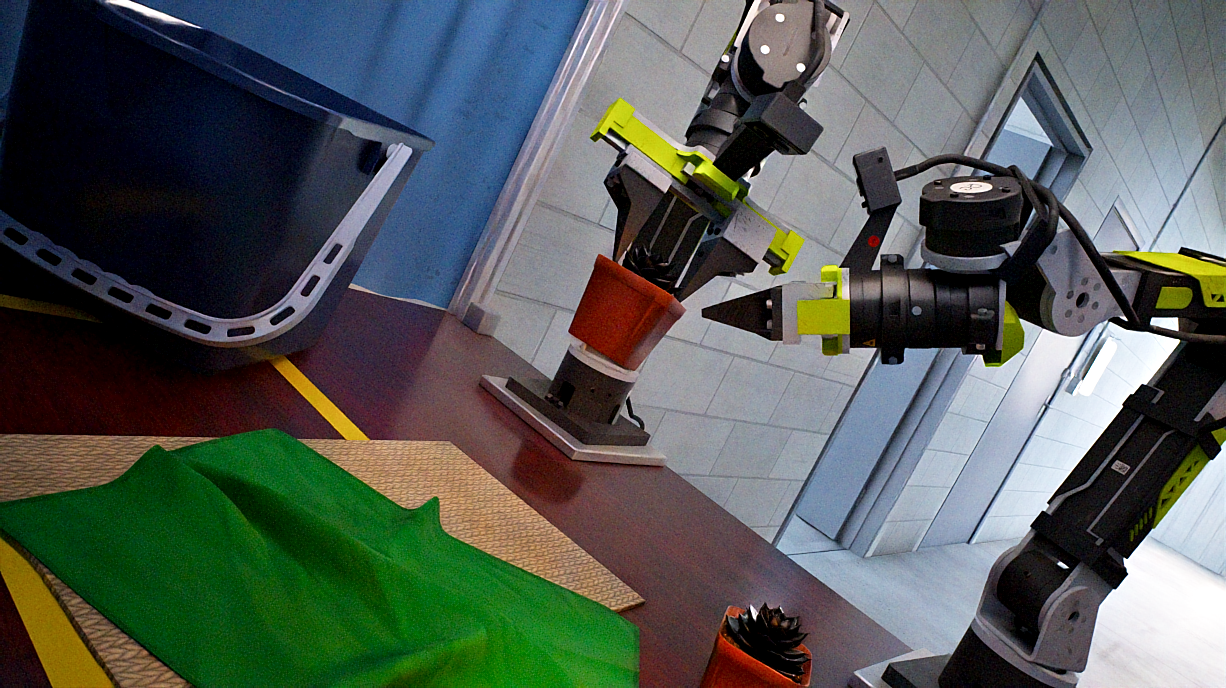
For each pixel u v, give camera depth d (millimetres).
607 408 1101
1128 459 761
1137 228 5244
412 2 1182
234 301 740
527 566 712
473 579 651
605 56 1792
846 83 2438
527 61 1341
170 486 558
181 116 673
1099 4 3403
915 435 4309
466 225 1394
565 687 561
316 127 702
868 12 2361
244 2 1028
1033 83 3381
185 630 463
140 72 665
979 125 3104
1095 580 750
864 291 627
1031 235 584
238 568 534
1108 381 6630
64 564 468
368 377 965
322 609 534
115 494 546
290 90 963
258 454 678
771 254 720
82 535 496
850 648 873
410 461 799
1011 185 596
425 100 1251
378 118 955
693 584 843
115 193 709
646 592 779
